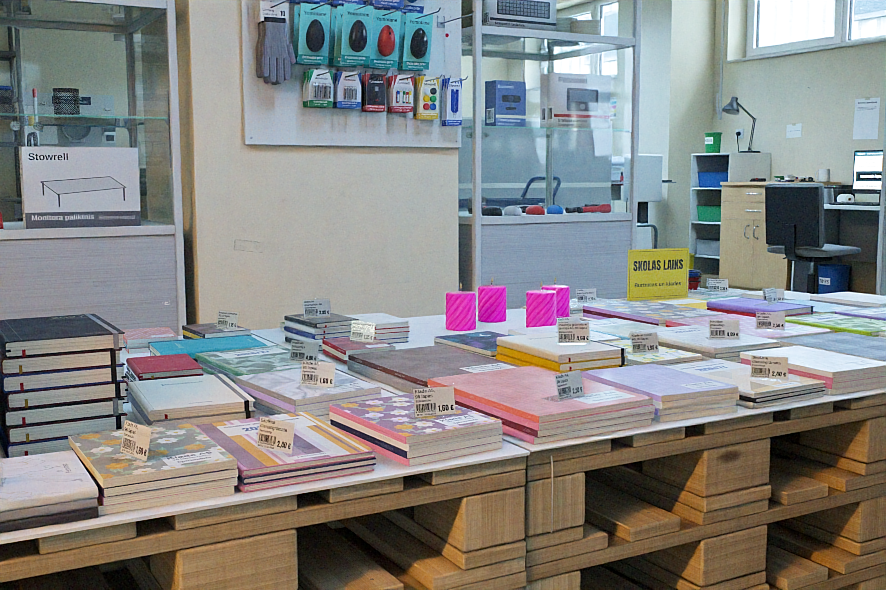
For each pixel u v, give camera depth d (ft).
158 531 3.585
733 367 5.733
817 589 5.405
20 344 4.143
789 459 5.859
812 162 25.162
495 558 4.290
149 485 3.564
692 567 5.032
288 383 5.100
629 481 5.426
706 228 27.251
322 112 10.531
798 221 21.446
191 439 4.014
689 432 4.940
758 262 24.536
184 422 4.294
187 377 5.163
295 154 10.498
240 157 10.209
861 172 23.037
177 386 4.941
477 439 4.260
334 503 3.889
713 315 7.783
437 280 11.508
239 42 10.079
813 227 21.181
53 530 3.350
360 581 4.114
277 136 10.315
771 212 21.947
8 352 4.116
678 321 7.409
